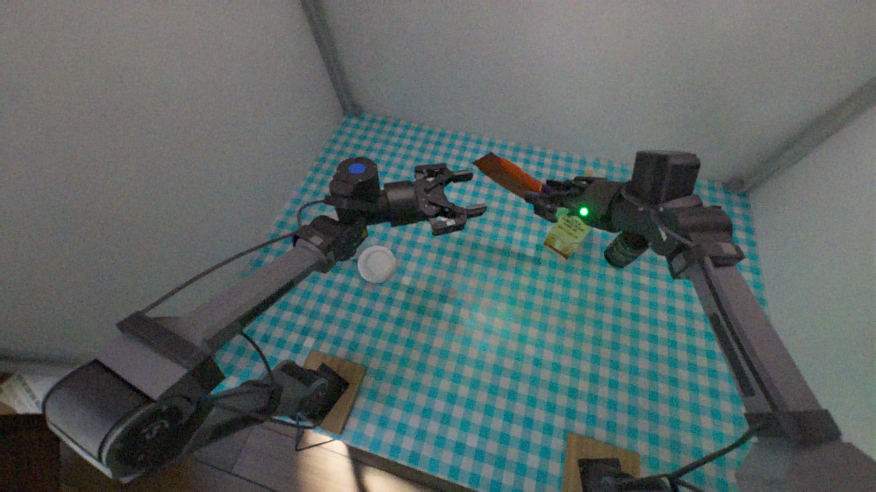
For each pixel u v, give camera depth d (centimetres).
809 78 62.6
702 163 85.9
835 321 58.3
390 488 131.5
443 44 77.4
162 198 56.1
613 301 73.9
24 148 39.1
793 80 63.6
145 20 47.6
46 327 45.2
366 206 45.3
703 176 89.4
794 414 22.3
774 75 63.8
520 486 57.9
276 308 74.1
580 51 70.1
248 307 33.1
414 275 77.6
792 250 70.3
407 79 89.1
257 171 75.3
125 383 25.9
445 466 59.5
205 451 138.4
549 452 60.3
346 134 100.3
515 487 57.9
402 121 102.7
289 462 136.1
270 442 139.6
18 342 42.8
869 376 51.4
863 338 53.5
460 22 71.9
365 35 81.1
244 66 65.3
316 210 86.9
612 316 72.2
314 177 92.3
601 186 44.7
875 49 56.2
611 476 49.8
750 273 76.7
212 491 131.8
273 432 141.4
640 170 38.9
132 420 23.9
